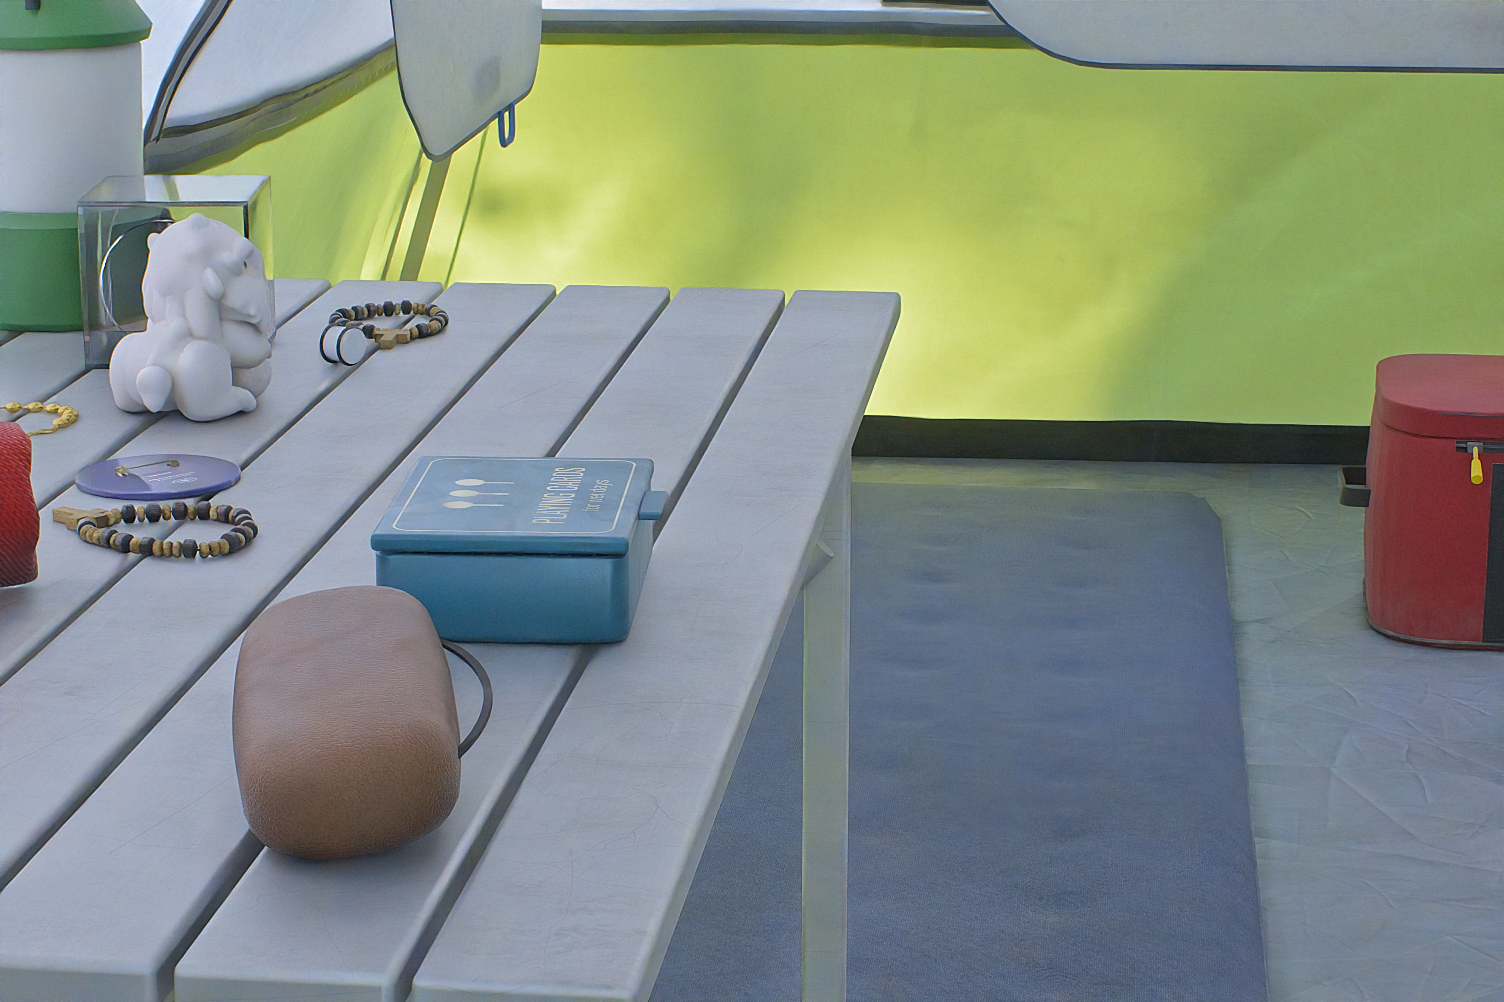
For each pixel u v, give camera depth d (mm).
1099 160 3890
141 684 992
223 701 976
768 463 1271
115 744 938
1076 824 2750
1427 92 3792
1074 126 3862
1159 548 3621
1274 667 3357
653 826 870
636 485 1086
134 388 1339
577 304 1593
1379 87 3782
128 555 1139
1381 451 3426
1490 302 4015
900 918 2541
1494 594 3388
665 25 3832
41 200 1516
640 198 4016
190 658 1018
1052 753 2931
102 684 992
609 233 4055
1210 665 3214
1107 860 2666
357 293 1621
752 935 2507
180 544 1133
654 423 1339
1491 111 3805
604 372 1442
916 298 4072
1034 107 3853
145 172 2584
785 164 3951
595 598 1026
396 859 845
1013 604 3402
